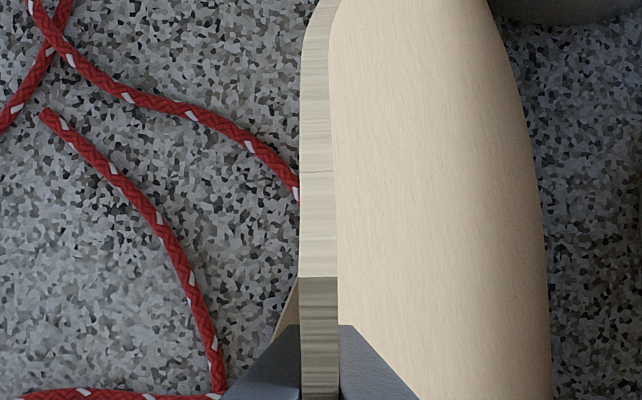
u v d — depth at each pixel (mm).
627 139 381
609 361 379
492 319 261
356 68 176
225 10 381
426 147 220
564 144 381
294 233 378
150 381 376
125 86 373
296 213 379
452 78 237
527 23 382
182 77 380
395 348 197
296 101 380
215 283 378
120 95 373
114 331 376
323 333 105
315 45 152
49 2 380
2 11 379
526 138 304
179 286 377
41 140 378
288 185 375
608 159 381
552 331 379
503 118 275
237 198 379
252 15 381
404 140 206
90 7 380
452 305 237
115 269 377
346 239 163
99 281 377
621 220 380
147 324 377
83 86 379
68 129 374
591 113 381
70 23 380
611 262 380
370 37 186
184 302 377
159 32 380
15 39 379
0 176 378
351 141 171
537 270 299
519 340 280
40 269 377
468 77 249
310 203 113
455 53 240
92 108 379
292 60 380
